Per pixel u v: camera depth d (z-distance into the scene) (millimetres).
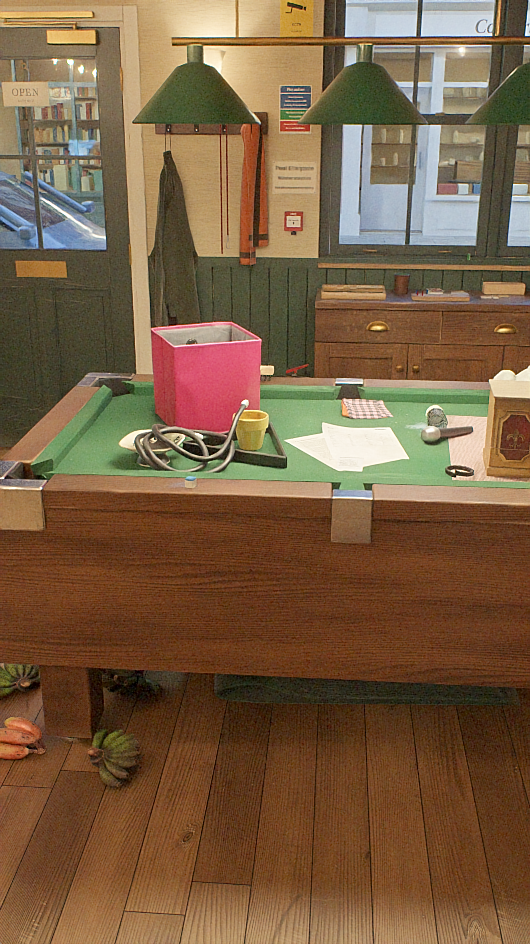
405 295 4293
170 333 2878
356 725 2680
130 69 4184
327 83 4231
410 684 2843
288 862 2184
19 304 4650
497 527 2189
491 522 2175
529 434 2363
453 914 2041
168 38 4138
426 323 4169
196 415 2710
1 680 2798
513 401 2346
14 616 2387
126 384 3156
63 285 4588
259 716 2719
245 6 4066
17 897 2083
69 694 2511
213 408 2724
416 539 2217
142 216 4418
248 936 1985
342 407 2955
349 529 2210
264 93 4189
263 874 2149
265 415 2627
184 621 2352
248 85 4183
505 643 2301
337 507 2192
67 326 4672
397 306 4132
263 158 4233
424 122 2316
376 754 2557
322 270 4458
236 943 1968
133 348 4677
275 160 4291
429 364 4245
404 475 2435
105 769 2429
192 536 2262
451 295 4182
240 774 2477
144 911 2047
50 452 2481
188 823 2304
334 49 4207
